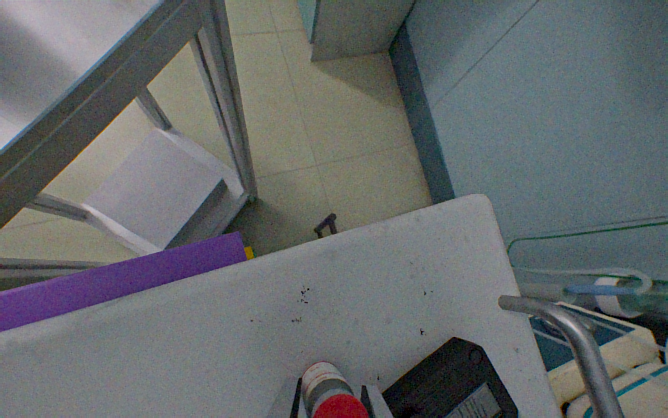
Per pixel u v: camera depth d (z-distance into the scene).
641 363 0.405
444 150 1.115
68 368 0.116
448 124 1.059
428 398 0.137
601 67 0.625
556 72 0.700
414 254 0.158
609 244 0.697
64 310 0.150
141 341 0.122
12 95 0.211
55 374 0.114
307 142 1.145
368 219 1.186
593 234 0.721
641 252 0.649
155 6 0.240
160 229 0.763
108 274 0.156
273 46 1.140
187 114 1.040
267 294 0.136
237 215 1.055
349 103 1.205
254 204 1.073
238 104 0.467
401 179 1.239
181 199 0.781
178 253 0.165
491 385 0.146
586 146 0.683
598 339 0.414
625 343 0.403
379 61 1.255
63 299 0.151
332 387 0.133
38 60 0.217
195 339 0.127
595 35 0.621
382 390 0.147
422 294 0.157
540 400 0.170
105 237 0.947
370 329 0.148
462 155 1.036
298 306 0.139
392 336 0.151
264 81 1.120
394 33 1.169
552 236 0.815
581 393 0.377
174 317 0.126
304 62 1.168
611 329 0.428
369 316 0.148
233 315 0.132
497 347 0.166
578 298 0.801
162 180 0.774
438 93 1.063
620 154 0.633
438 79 1.046
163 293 0.127
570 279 0.805
